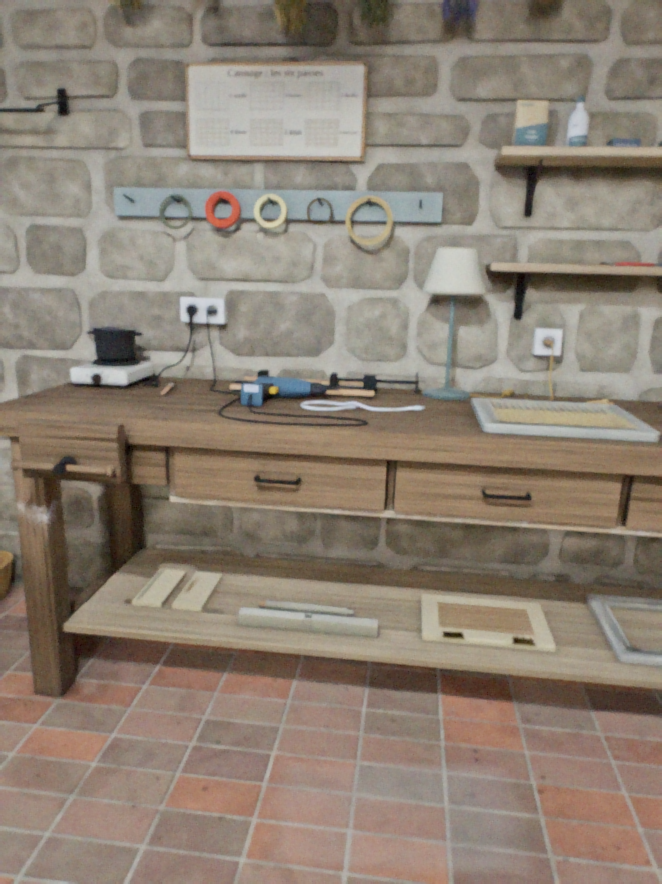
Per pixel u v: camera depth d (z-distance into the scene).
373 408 1.877
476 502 1.670
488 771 1.732
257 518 2.480
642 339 2.170
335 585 2.257
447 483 1.667
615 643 1.904
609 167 2.046
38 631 1.929
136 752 1.761
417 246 2.171
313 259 2.235
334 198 2.139
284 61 2.085
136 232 2.276
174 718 1.899
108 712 1.916
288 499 1.731
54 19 2.137
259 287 2.283
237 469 1.728
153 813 1.565
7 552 2.611
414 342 2.264
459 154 2.101
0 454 2.567
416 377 2.127
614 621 2.029
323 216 2.157
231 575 2.308
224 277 2.271
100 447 1.617
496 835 1.533
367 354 2.281
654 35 1.942
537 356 2.207
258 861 1.450
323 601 2.145
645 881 1.427
